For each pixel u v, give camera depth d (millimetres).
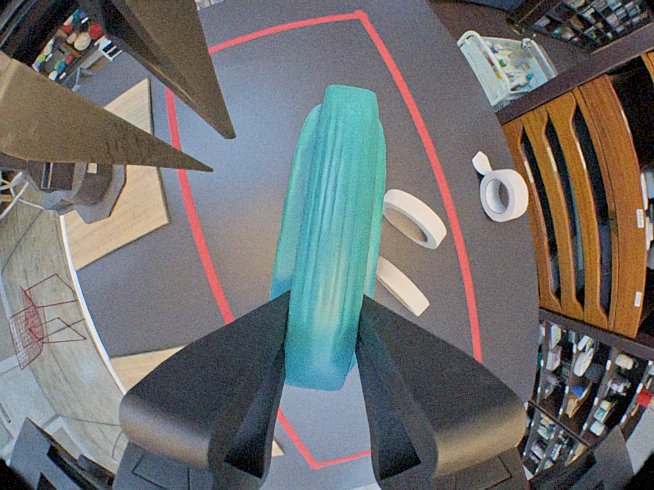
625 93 218
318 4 379
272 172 382
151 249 370
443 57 398
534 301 424
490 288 413
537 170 568
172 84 58
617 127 193
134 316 369
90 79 342
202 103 60
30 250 1083
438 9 1283
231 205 379
